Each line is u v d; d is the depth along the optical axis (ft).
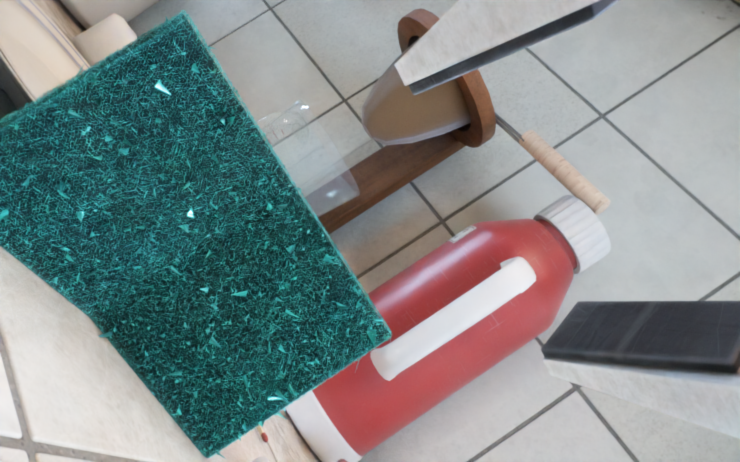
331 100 2.289
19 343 0.554
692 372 0.282
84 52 1.659
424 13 1.654
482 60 0.267
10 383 0.510
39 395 0.533
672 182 1.857
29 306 0.611
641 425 1.576
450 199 1.993
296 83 2.365
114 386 0.676
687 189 1.838
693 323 0.302
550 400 1.651
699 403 0.282
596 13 0.225
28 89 0.858
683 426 1.555
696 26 2.091
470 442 1.646
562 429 1.612
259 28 2.547
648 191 1.860
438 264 1.468
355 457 1.426
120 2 1.989
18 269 0.636
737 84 1.959
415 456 1.659
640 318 0.328
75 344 0.652
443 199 1.998
